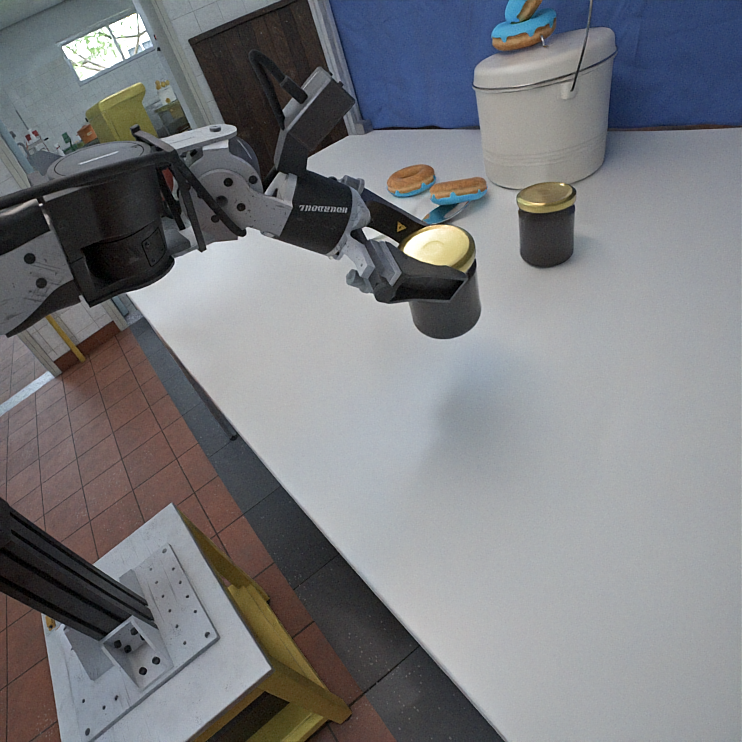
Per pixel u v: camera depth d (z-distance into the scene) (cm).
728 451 27.9
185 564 67.2
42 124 610.6
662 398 32.8
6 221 19.8
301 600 102.1
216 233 29.3
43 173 356.9
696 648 21.5
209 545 83.6
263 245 87.4
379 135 118.1
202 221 27.9
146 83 657.4
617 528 27.5
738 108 56.5
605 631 23.6
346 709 75.3
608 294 43.4
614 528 27.6
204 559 66.8
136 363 221.0
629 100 66.7
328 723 79.8
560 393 37.3
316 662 89.8
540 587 26.9
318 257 74.5
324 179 29.6
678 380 33.3
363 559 33.6
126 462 166.0
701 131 60.0
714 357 33.3
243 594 93.3
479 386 41.7
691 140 59.2
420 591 30.1
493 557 29.7
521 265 52.7
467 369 43.9
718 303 37.0
